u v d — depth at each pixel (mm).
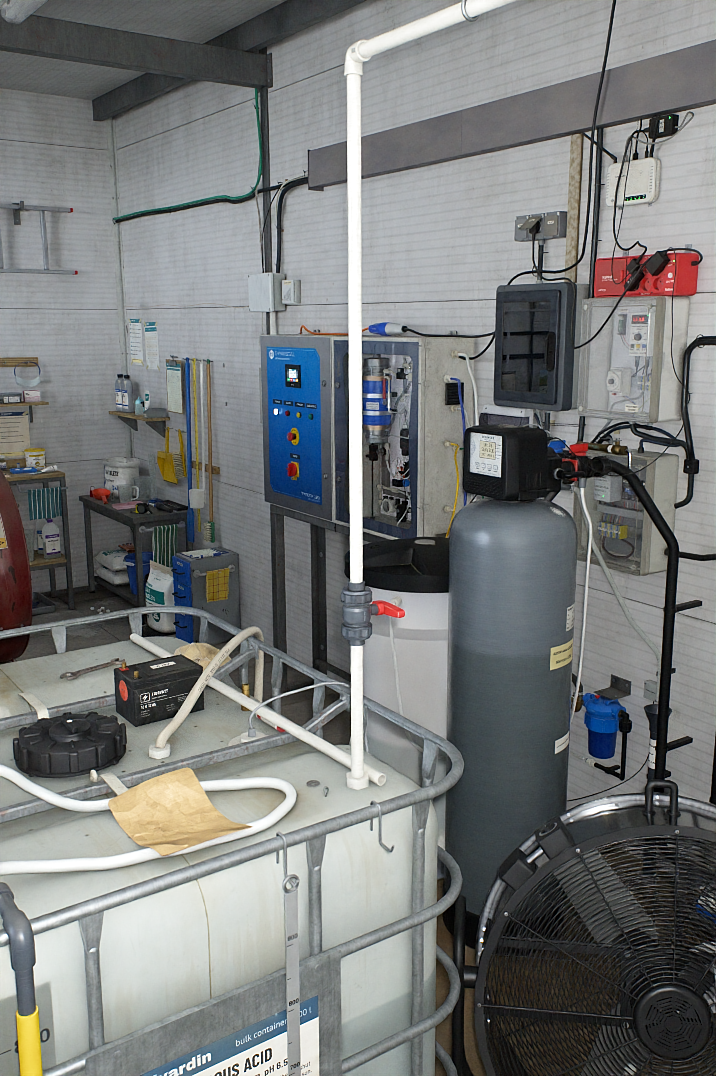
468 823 2932
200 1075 1363
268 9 4555
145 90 5742
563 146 3378
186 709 1910
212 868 1318
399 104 4068
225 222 5418
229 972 1411
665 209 3073
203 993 1392
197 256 5749
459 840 2973
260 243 5136
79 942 1286
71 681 2117
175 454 6210
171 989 1361
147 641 2311
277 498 4751
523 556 2704
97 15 4652
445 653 3140
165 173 5957
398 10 4002
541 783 2866
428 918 1561
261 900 1422
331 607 5008
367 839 1530
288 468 4552
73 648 5753
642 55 3077
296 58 4646
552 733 2851
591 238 3326
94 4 4493
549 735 2845
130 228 6494
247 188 5174
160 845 1417
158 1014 1356
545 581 2732
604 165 3245
